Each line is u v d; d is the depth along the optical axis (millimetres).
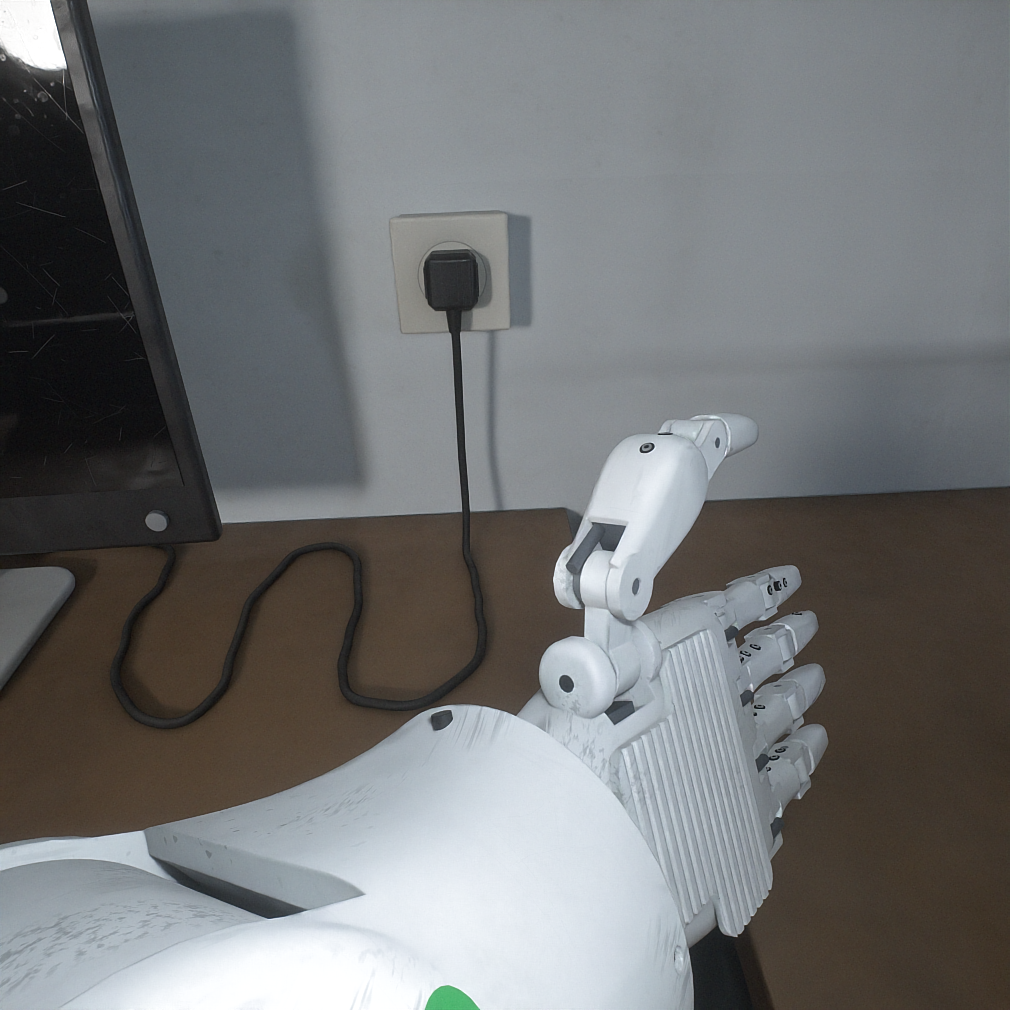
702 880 155
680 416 613
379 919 74
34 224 355
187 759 412
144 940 72
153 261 533
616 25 465
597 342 577
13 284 369
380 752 133
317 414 601
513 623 511
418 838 93
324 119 488
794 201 526
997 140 506
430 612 525
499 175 511
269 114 485
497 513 645
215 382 584
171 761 411
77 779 401
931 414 620
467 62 474
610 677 147
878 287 561
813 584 537
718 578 548
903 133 503
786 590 259
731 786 174
